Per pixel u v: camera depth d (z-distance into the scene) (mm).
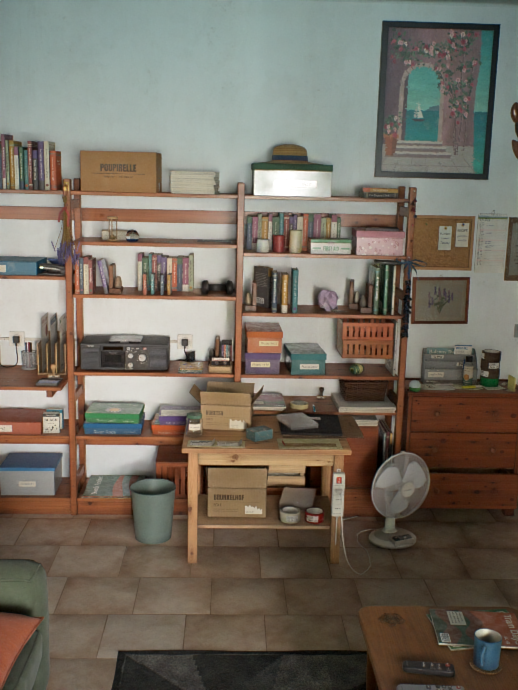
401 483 4193
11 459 4618
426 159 4511
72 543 4192
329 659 3236
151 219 4534
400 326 4719
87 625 3444
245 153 4493
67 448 4796
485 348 4763
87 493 4537
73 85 4390
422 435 4548
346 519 4559
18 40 4335
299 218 4426
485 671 2446
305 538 4318
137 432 4487
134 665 3165
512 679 2418
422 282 4661
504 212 4608
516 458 4595
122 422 4474
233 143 4480
